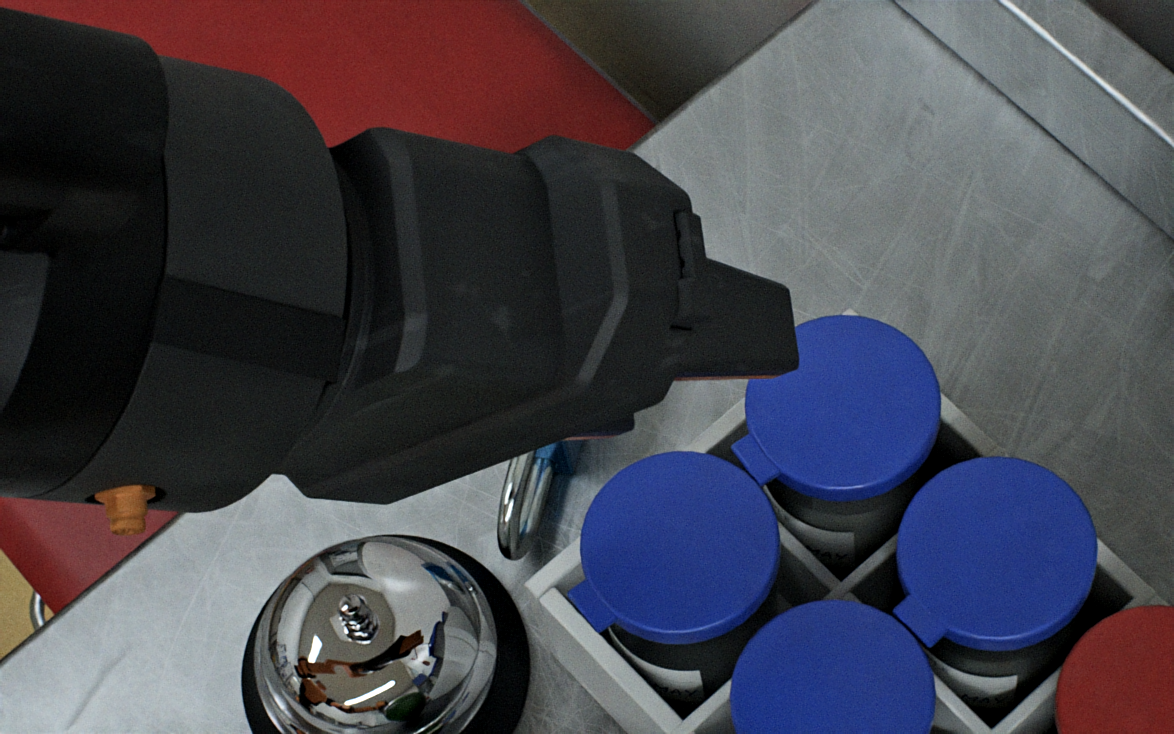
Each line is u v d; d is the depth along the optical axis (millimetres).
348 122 1139
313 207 490
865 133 831
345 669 722
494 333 516
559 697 758
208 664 773
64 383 457
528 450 567
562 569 721
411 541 759
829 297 807
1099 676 658
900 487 714
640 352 530
